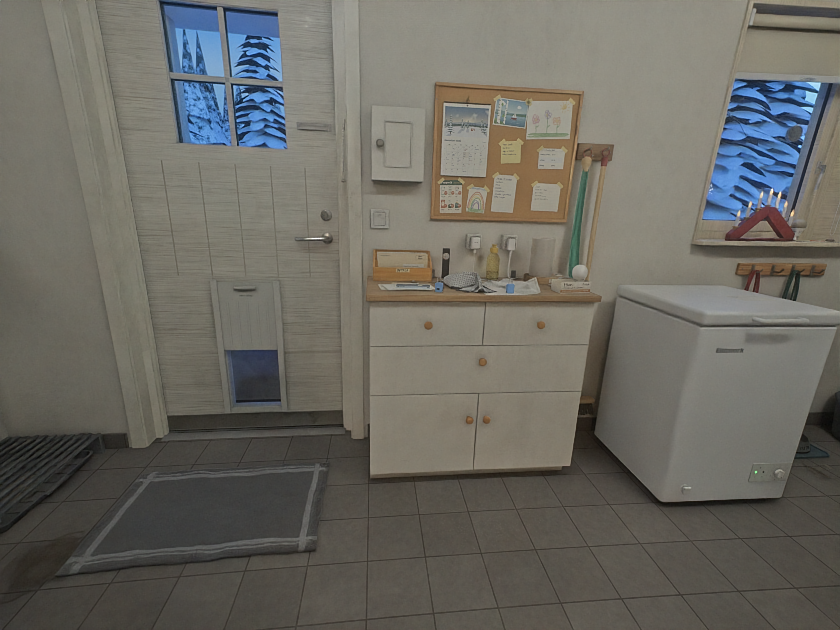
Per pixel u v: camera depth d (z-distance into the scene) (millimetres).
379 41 1630
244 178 1815
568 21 1687
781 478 1668
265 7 1651
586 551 1461
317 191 1863
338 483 1768
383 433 1671
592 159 1836
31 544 1435
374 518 1577
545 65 1723
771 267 2090
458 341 1594
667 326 1619
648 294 1737
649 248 2004
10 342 1794
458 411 1681
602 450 2077
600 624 1210
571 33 1701
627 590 1320
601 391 2082
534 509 1653
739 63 1853
